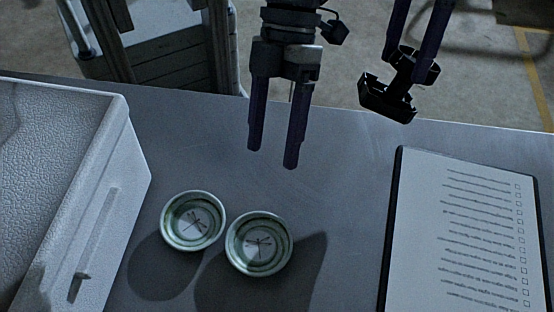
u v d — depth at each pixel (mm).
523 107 1877
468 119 1830
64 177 406
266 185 622
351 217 596
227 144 661
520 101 1897
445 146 670
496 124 1818
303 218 593
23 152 421
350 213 599
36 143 427
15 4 2196
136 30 1191
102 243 445
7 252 362
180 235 564
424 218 593
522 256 565
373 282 544
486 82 1960
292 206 603
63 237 385
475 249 569
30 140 429
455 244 572
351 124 691
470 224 589
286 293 533
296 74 426
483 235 580
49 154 420
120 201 477
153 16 1228
